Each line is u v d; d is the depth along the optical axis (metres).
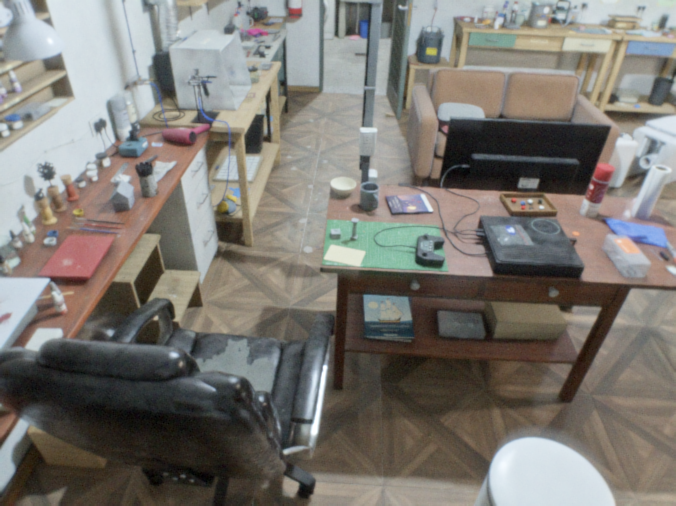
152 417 0.807
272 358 1.663
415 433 1.952
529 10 4.827
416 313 2.187
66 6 1.855
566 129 2.117
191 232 2.354
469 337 2.073
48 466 1.790
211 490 1.738
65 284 1.440
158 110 2.647
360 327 2.105
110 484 1.743
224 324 2.426
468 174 2.244
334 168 3.885
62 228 1.683
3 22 1.202
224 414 0.806
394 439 1.927
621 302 1.728
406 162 4.012
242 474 1.148
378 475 1.802
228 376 0.824
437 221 1.897
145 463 1.168
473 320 2.150
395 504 1.715
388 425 1.979
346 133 4.484
